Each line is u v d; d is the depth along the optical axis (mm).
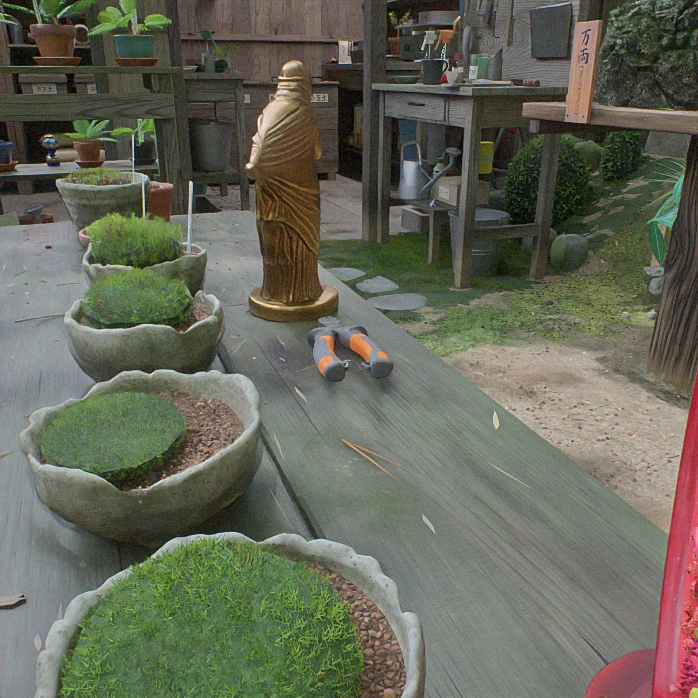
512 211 3184
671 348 1724
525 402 1681
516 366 1885
